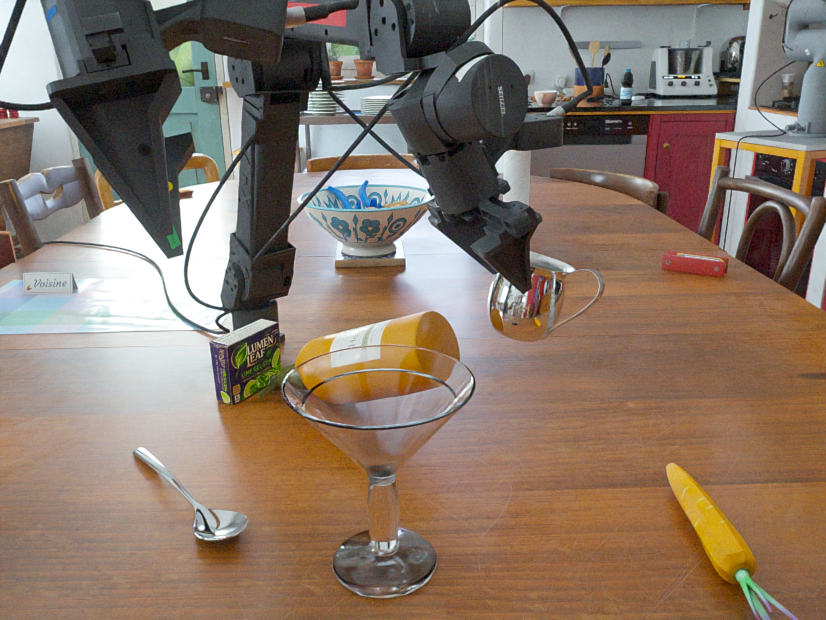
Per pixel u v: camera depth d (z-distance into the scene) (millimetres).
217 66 4278
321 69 818
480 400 827
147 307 1144
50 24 401
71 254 1460
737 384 857
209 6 411
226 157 4454
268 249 903
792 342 976
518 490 657
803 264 1271
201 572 559
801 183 2108
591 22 4276
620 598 526
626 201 1889
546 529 603
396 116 611
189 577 554
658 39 4325
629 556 570
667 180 3646
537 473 683
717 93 4370
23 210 1595
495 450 723
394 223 1285
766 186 1451
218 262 1389
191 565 567
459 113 555
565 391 846
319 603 526
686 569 555
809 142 2134
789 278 1283
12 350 986
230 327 1058
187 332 1042
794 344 970
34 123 4382
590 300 1151
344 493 656
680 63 4124
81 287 1248
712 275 1260
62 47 396
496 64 551
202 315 1106
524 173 1546
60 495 659
